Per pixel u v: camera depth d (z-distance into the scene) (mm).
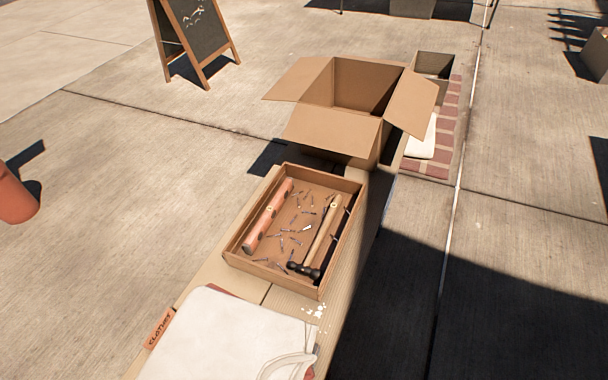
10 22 3845
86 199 1729
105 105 2390
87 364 1157
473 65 2474
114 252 1483
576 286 1245
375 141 1032
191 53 2251
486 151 1801
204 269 915
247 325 700
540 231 1424
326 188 1086
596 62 2241
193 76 2618
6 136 2187
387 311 1224
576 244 1369
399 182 1678
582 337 1120
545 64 2420
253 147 1945
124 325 1247
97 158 1965
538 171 1673
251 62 2726
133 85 2577
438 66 2294
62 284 1385
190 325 708
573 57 2467
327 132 982
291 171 1105
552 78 2280
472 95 2197
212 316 717
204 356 665
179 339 691
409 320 1196
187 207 1647
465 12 3215
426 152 1736
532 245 1379
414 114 1022
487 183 1637
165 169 1857
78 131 2177
